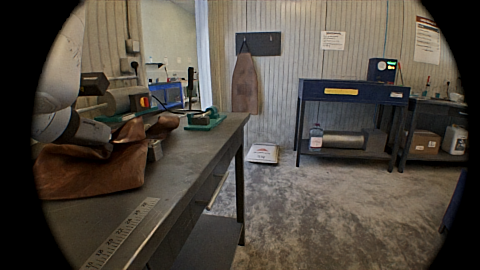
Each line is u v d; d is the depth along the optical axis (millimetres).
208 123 720
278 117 2727
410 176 2030
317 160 2481
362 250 1162
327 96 1977
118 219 259
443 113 1821
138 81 910
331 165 2342
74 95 160
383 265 1037
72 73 152
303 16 2252
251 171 2204
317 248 1204
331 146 2340
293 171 2204
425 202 1569
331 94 1964
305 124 2699
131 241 224
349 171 2190
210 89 2393
